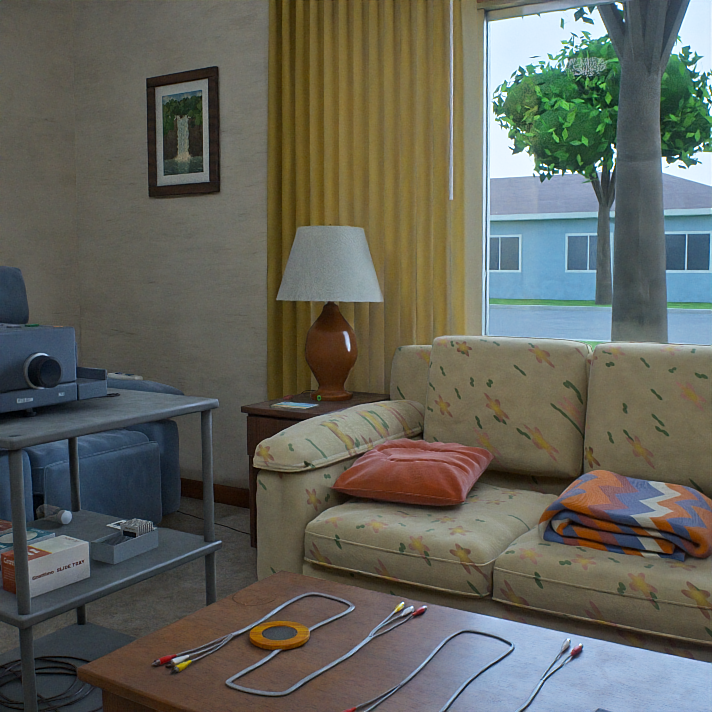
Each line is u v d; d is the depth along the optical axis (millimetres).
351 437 2515
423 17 3014
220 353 3858
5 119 3904
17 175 3978
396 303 3212
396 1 3119
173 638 1429
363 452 2570
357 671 1310
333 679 1284
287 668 1321
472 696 1229
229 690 1250
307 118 3354
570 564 1929
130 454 3004
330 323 3008
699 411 2366
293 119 3386
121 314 4176
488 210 3281
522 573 1975
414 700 1219
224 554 3215
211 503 1782
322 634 1446
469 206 3021
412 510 2364
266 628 1449
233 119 3702
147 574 1621
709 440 2345
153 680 1279
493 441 2684
